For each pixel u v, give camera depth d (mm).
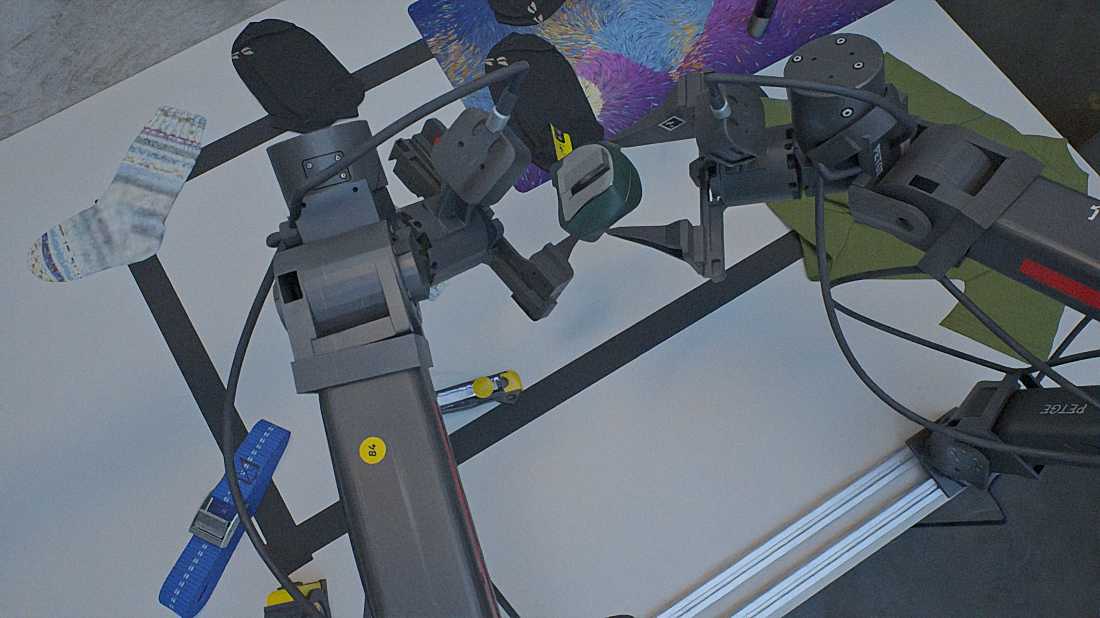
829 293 549
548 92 953
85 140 954
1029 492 1489
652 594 782
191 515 814
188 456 833
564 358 859
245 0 979
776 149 549
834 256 859
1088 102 1747
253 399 851
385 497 352
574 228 617
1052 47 1793
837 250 867
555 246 545
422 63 979
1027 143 920
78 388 858
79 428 844
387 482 353
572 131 934
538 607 780
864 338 860
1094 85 1760
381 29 996
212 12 967
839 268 881
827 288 548
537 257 515
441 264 488
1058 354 707
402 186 927
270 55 977
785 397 841
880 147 504
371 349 364
